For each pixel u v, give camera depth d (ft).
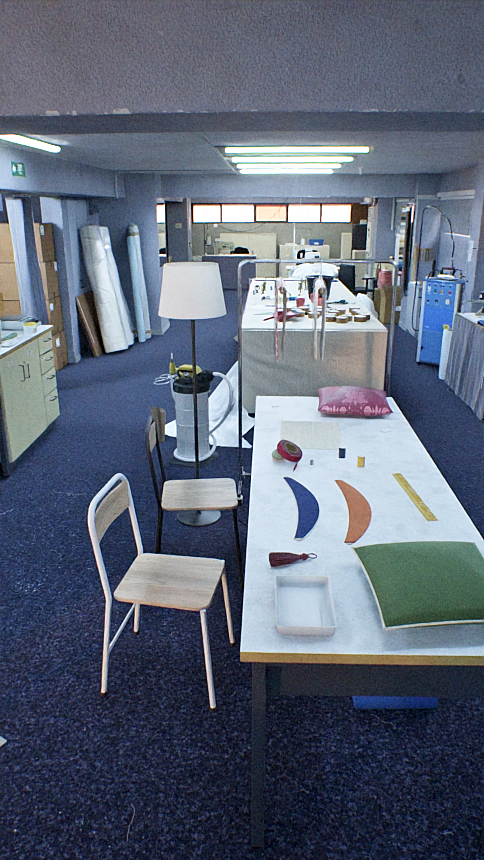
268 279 29.554
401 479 8.315
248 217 51.335
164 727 7.554
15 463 15.372
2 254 22.737
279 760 7.087
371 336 17.757
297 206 50.887
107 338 26.787
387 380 12.763
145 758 7.115
